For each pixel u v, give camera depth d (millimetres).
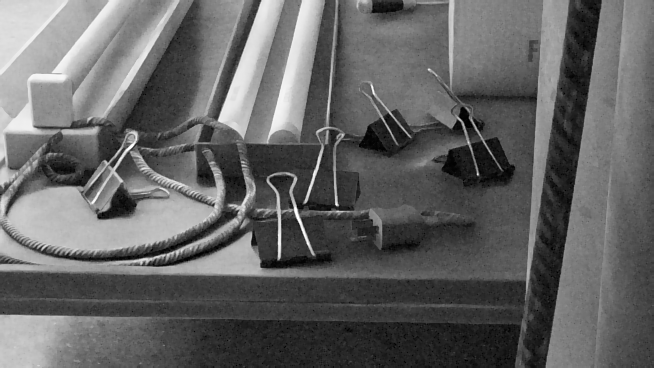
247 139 1175
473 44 1279
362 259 949
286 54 1424
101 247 969
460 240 980
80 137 1101
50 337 1135
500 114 1248
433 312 885
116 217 1020
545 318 392
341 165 1124
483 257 953
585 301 685
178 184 1066
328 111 1163
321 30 1515
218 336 1137
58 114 1098
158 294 888
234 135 1085
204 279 882
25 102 1164
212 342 1127
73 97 1183
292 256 940
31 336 1137
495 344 1124
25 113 1142
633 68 414
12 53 1941
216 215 1007
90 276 885
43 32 1291
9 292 892
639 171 414
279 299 886
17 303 894
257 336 1137
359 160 1135
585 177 665
